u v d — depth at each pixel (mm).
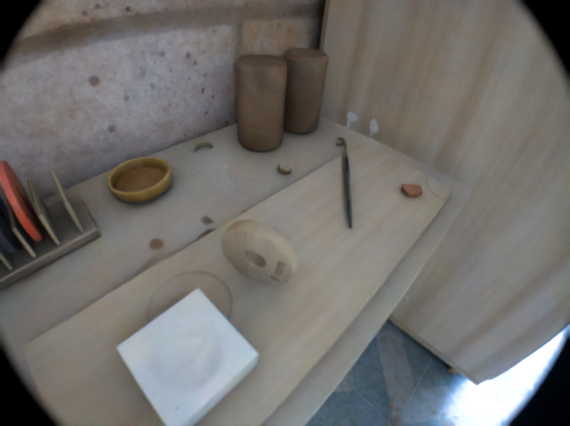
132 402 156
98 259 246
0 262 216
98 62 293
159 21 318
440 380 642
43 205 253
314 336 199
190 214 300
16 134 263
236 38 413
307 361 185
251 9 403
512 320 454
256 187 343
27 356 163
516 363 498
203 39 374
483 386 626
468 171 414
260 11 416
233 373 158
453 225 471
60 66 266
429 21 357
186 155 386
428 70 390
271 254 196
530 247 386
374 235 279
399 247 269
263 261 217
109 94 321
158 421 150
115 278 234
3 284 206
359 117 513
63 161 318
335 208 306
